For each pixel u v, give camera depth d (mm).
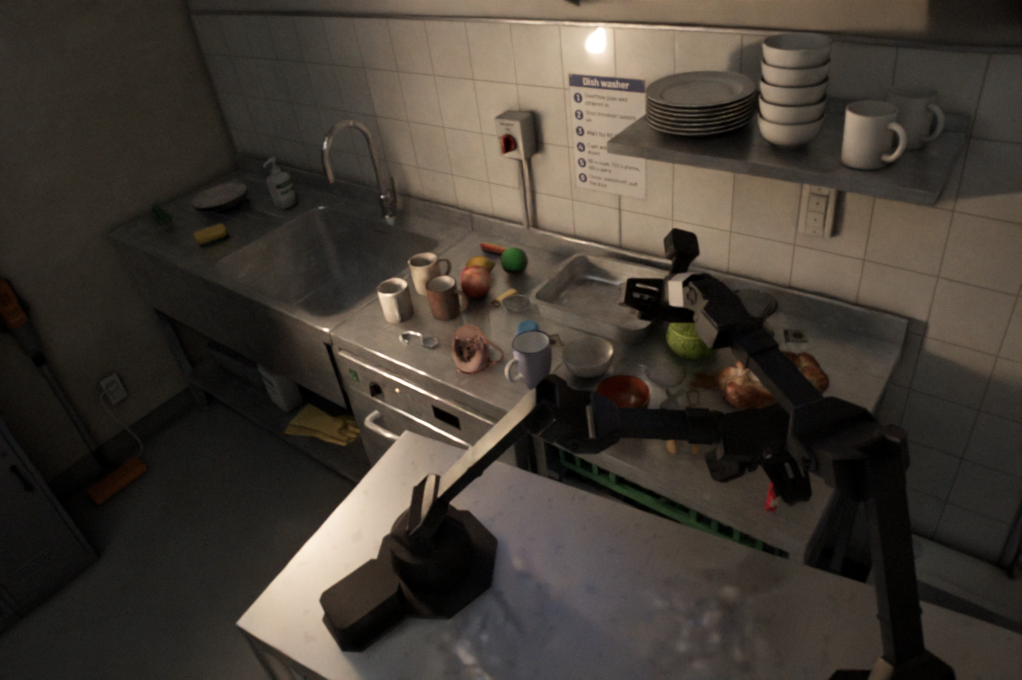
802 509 1205
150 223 2633
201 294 2311
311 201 2593
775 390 856
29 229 2405
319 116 2454
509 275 1965
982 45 1159
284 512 2546
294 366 2138
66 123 2406
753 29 1388
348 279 2646
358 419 2087
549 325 1743
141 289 2691
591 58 1656
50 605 2330
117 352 2787
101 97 2475
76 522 2637
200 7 2578
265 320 2092
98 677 2087
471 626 1077
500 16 1766
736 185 1593
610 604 1075
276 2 2288
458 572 1125
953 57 1188
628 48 1583
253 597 2266
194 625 2205
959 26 1166
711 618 1033
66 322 2596
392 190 2413
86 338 2673
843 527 1824
